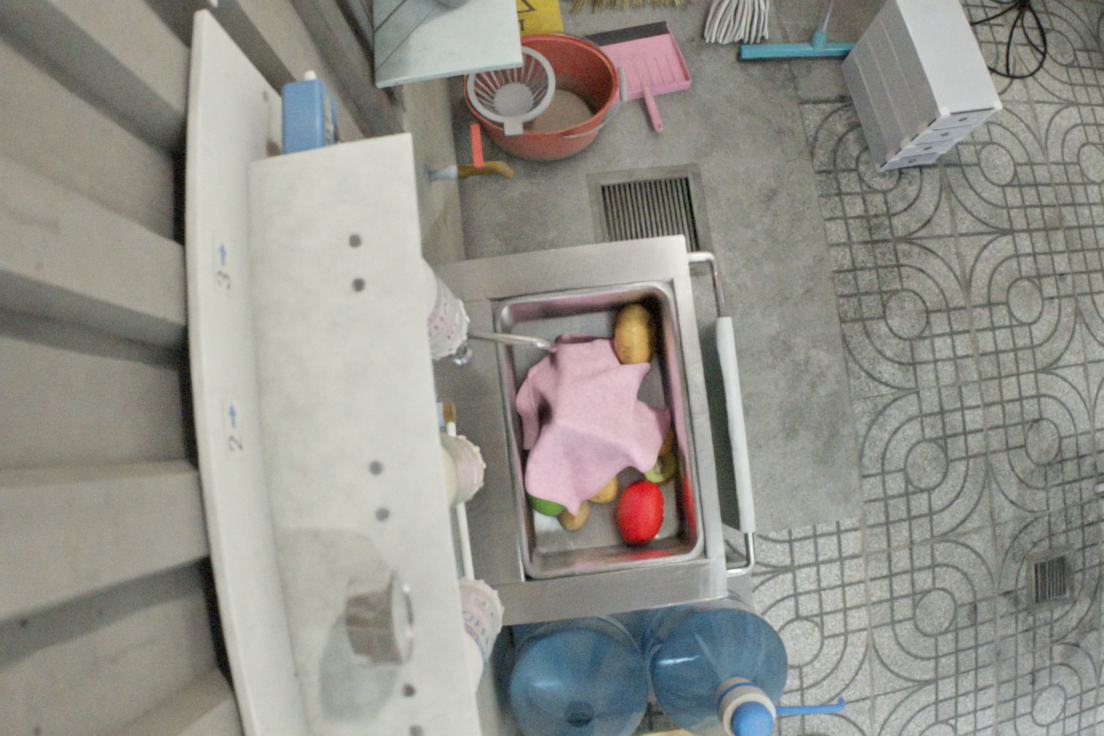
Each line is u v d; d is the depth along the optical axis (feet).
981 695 6.060
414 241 1.557
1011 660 6.080
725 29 6.313
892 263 6.368
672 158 6.449
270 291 1.552
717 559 3.547
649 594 3.537
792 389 6.293
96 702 0.925
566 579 3.546
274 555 1.499
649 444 3.844
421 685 1.489
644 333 3.955
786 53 6.379
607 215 6.698
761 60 6.481
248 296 1.538
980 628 6.112
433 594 1.503
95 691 0.930
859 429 6.263
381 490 1.520
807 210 6.407
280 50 1.945
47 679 0.823
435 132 5.224
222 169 1.434
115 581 0.954
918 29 5.116
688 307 3.637
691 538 3.717
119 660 1.017
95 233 1.006
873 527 6.198
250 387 1.500
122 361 1.183
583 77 6.144
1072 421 6.246
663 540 4.050
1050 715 6.024
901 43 5.294
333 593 1.504
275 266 1.556
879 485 6.225
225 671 1.346
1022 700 6.045
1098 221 6.392
